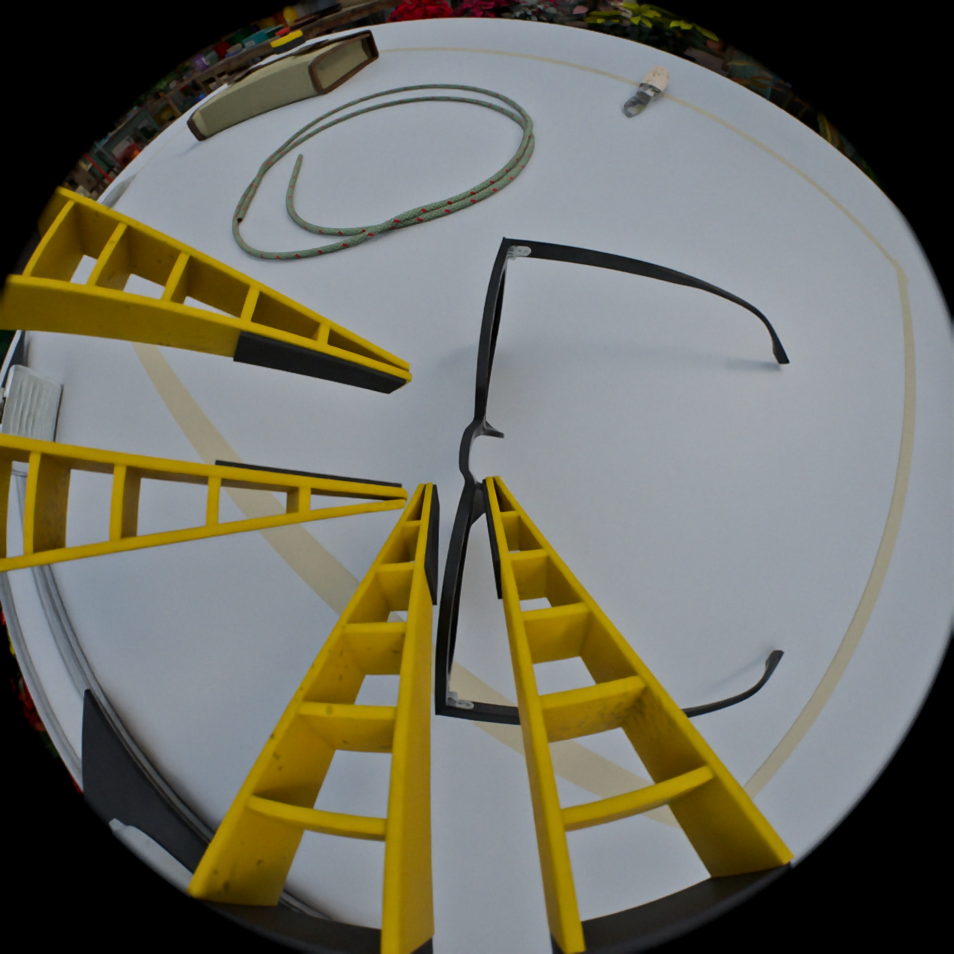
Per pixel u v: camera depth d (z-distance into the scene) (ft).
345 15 1.514
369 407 0.472
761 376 0.420
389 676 0.412
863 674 0.307
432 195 0.534
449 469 0.446
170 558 0.475
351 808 0.379
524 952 0.264
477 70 0.658
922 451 0.344
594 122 0.550
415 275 0.502
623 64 0.636
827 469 0.384
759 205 0.472
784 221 0.461
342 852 0.360
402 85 0.672
